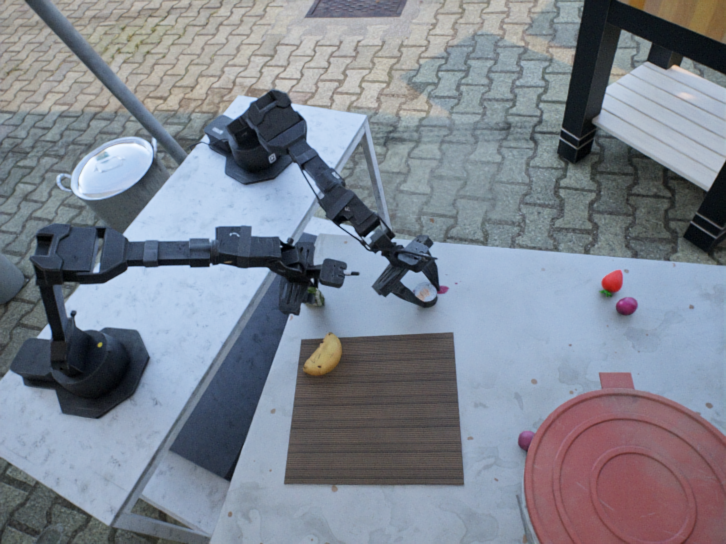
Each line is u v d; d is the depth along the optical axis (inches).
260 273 46.33
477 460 33.31
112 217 91.28
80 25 155.07
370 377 37.86
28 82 140.02
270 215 50.34
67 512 68.37
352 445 35.21
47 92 135.07
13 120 129.75
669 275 38.34
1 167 118.56
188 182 55.53
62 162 115.22
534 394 35.09
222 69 125.61
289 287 38.04
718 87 78.96
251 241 34.10
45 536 67.05
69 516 68.00
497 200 85.70
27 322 89.31
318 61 119.71
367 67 114.82
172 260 32.52
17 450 40.47
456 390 36.09
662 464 23.09
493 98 100.93
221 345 42.65
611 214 79.99
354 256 44.88
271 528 33.23
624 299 36.55
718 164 70.57
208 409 59.45
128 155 91.44
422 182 91.30
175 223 52.18
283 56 123.76
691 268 38.34
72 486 37.89
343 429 35.97
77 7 162.96
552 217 81.70
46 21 43.20
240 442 56.43
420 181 91.53
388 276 38.20
